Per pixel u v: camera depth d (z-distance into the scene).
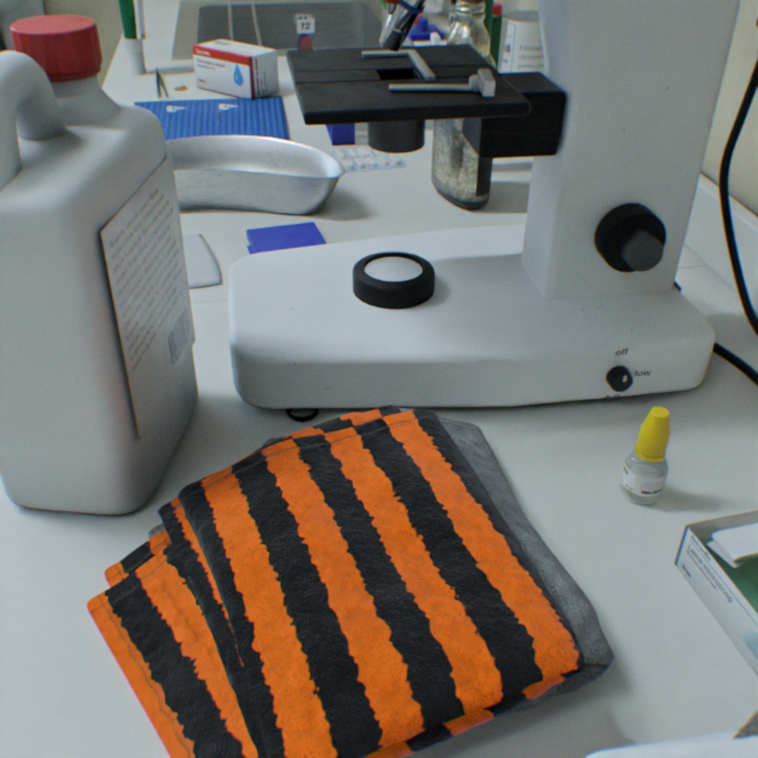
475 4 0.760
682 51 0.513
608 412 0.574
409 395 0.557
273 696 0.339
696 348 0.561
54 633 0.421
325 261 0.648
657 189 0.565
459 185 0.837
